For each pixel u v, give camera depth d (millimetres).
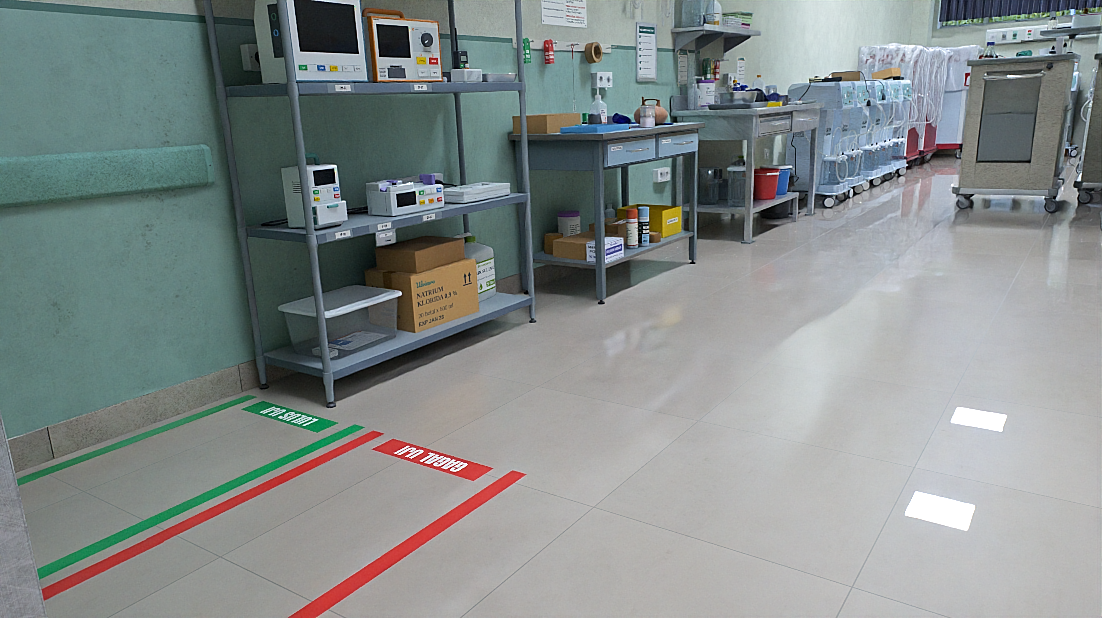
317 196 2503
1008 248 4638
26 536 819
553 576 1621
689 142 4157
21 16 2093
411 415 2486
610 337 3215
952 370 2707
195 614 1551
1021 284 3812
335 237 2506
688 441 2225
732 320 3392
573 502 1913
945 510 1824
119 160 2310
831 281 4013
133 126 2353
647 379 2723
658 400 2532
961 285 3836
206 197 2565
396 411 2523
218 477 2120
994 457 2073
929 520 1784
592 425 2357
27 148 2136
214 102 2551
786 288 3906
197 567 1708
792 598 1527
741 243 5109
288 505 1954
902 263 4358
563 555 1694
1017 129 5794
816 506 1857
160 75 2401
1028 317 3280
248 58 2594
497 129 3738
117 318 2379
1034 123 5765
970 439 2181
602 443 2232
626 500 1913
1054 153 5700
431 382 2773
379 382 2793
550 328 3373
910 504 1854
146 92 2373
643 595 1550
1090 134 6006
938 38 10747
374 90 2567
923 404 2428
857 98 6782
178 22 2428
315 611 1541
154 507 1975
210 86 2534
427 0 3269
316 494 2004
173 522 1899
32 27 2115
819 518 1805
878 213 6102
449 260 3102
